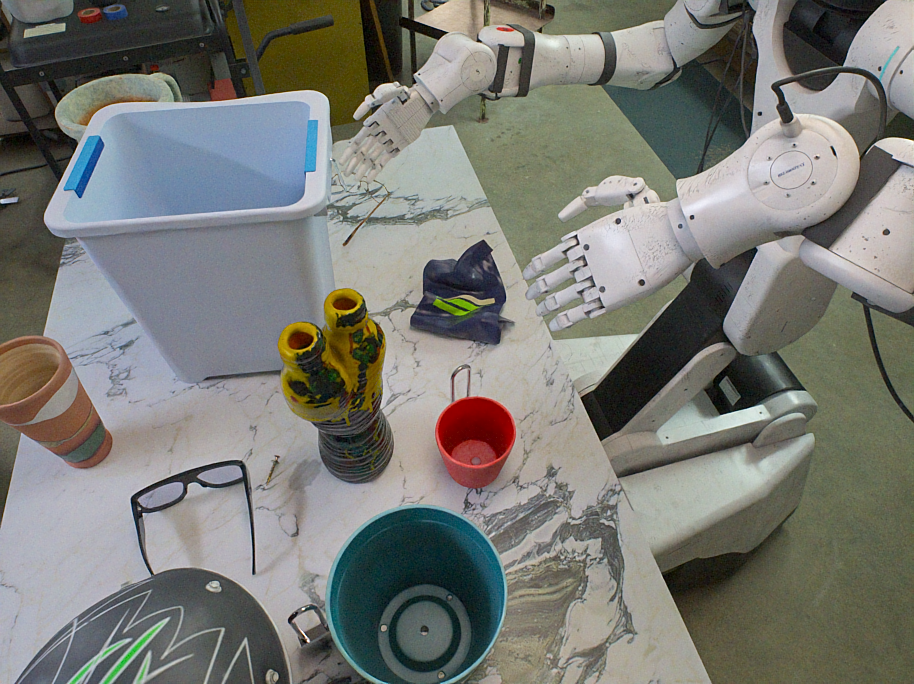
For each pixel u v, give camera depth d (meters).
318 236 0.824
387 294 1.076
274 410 0.921
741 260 0.955
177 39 1.779
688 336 1.044
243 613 0.537
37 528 0.802
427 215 1.215
